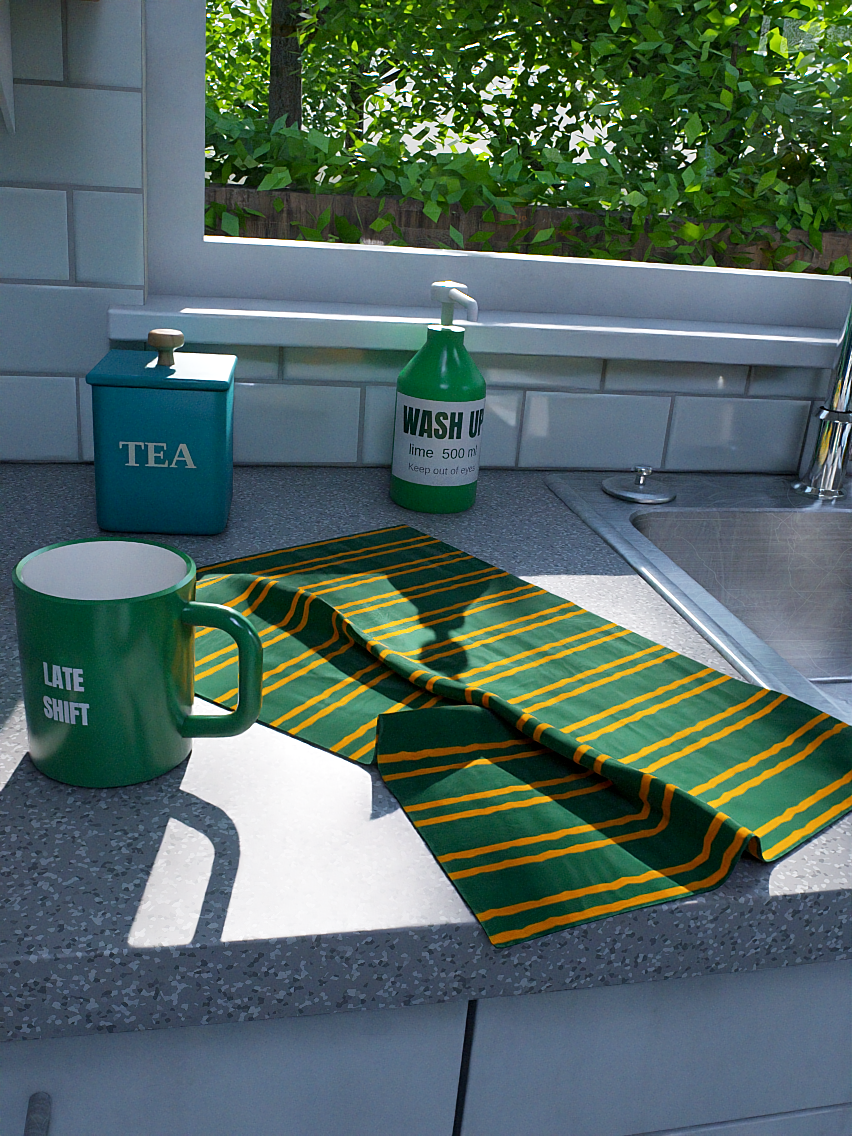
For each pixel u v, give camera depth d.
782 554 0.961
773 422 1.042
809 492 0.984
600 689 0.592
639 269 1.033
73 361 0.885
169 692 0.466
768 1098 0.542
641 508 0.915
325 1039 0.463
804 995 0.518
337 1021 0.461
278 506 0.853
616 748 0.532
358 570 0.732
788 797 0.501
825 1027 0.530
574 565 0.777
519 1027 0.485
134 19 0.798
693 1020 0.508
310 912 0.402
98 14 0.792
